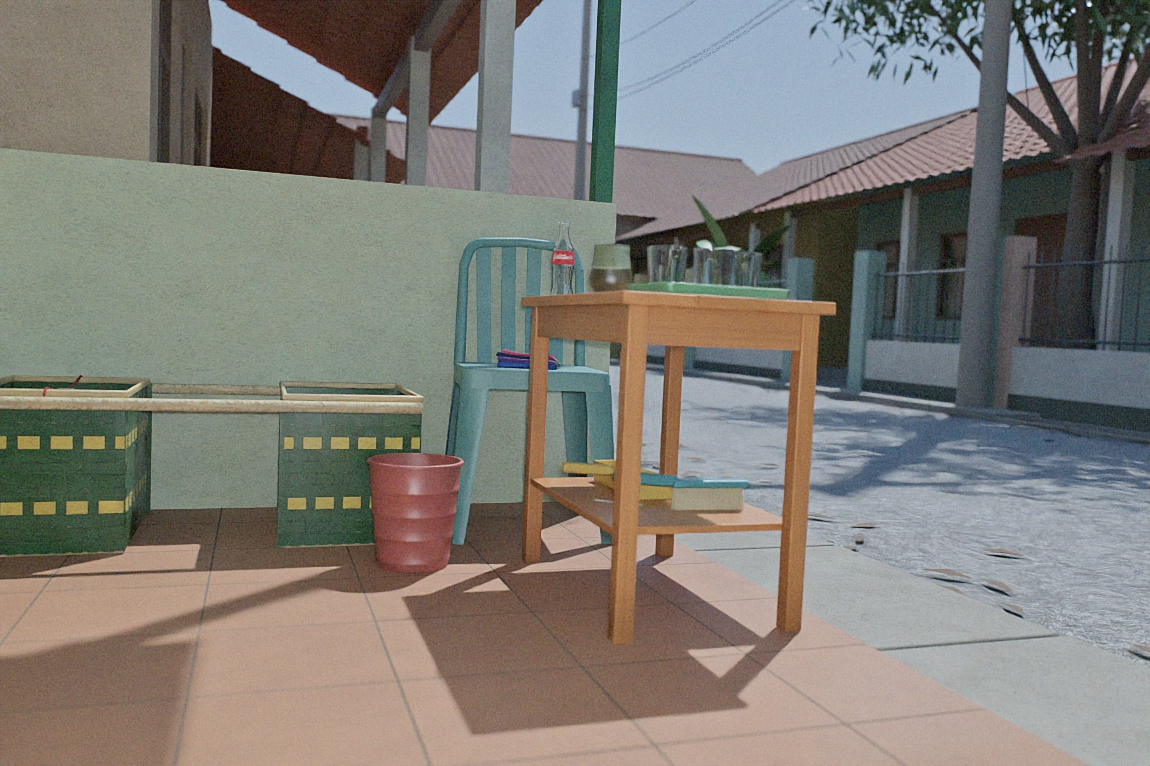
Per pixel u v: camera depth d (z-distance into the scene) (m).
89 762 1.155
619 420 1.667
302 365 2.724
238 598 1.842
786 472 1.788
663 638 1.714
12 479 2.058
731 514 1.867
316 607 1.807
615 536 1.673
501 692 1.430
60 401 2.052
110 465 2.120
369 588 1.949
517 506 2.896
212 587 1.908
